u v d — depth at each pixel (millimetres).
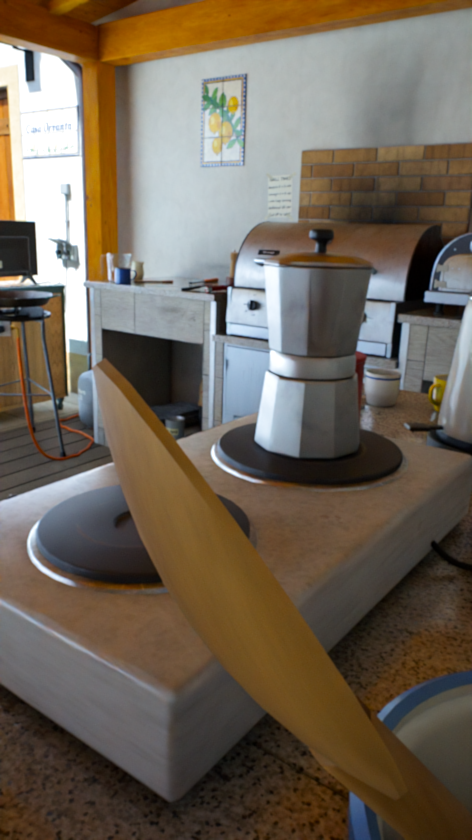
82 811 333
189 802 340
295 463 592
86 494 510
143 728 326
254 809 337
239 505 523
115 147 3945
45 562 418
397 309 2536
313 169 3278
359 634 487
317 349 584
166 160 3854
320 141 3256
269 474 569
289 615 60
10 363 3957
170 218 3925
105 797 342
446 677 200
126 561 410
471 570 580
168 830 324
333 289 559
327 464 592
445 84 2856
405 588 552
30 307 3334
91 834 321
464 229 2904
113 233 4059
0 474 3209
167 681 318
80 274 4498
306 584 410
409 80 2943
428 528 576
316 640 61
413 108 2957
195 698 321
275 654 64
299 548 455
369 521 501
